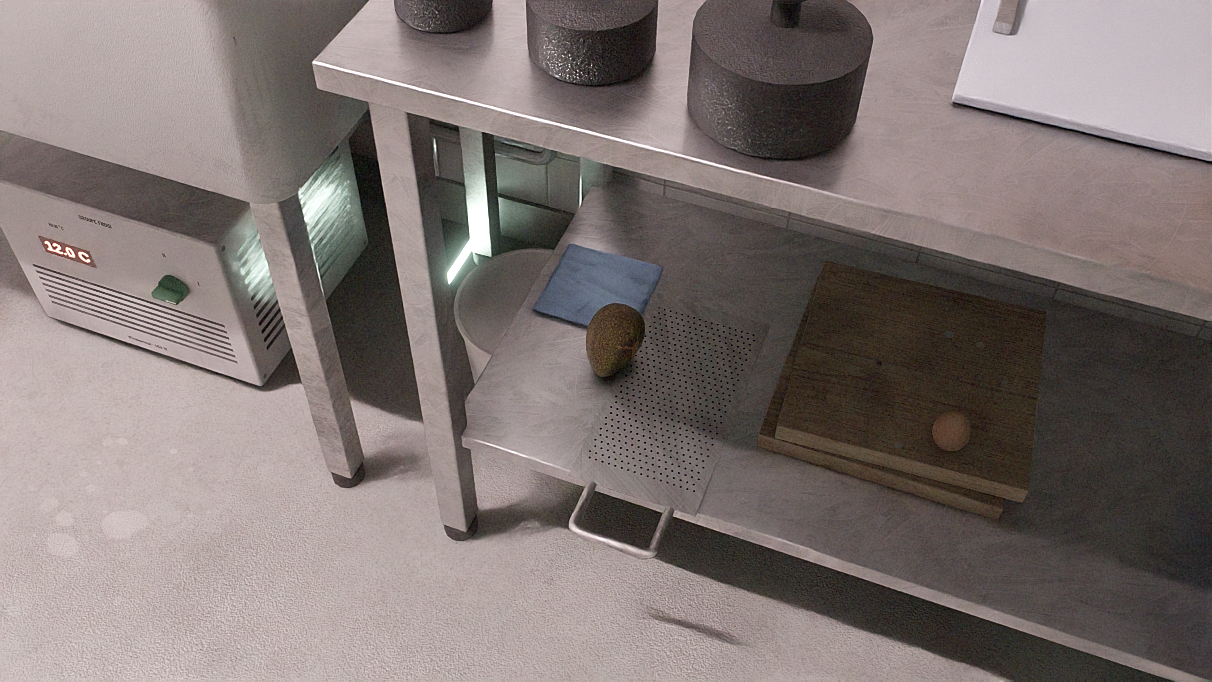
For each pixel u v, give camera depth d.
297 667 1.493
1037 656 1.516
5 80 1.241
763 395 1.508
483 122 0.986
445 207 2.021
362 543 1.614
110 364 1.819
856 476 1.423
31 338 1.852
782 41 0.896
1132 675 1.500
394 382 1.803
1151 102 0.967
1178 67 1.000
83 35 1.141
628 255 1.673
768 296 1.624
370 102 1.019
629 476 1.418
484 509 1.653
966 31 1.052
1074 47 1.017
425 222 1.166
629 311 1.497
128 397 1.777
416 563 1.594
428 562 1.596
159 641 1.514
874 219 0.907
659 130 0.954
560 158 1.852
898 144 0.946
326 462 1.643
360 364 1.825
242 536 1.619
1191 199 0.907
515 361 1.540
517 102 0.976
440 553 1.605
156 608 1.545
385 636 1.523
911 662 1.508
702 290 1.630
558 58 0.977
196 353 1.762
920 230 0.898
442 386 1.357
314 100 1.228
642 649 1.515
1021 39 1.024
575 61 0.972
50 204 1.612
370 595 1.562
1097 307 1.674
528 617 1.543
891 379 1.458
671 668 1.499
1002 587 1.329
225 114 1.149
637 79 0.999
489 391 1.506
